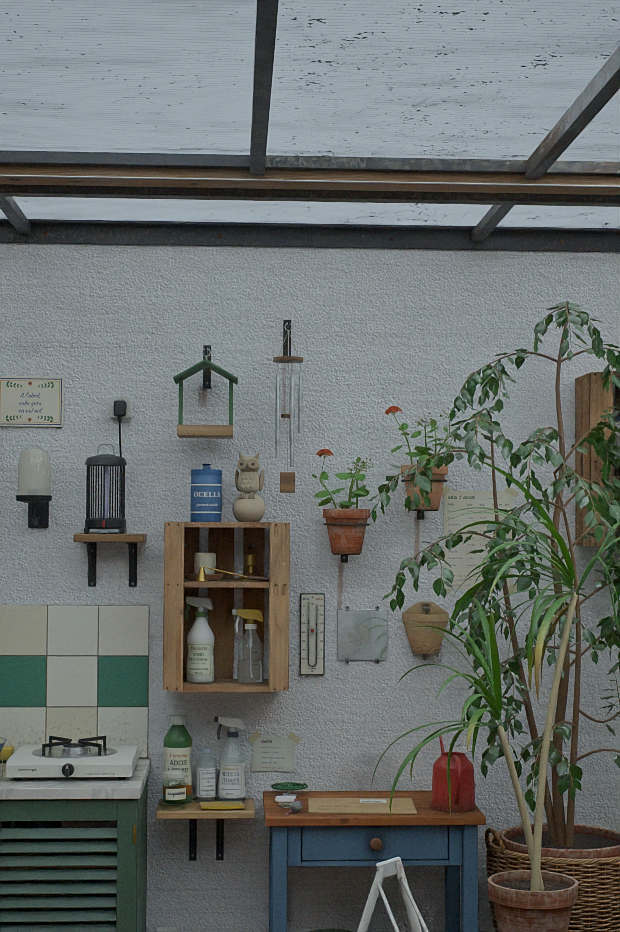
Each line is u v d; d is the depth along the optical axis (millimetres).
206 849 4369
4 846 3883
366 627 4412
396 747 4411
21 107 3196
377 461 4444
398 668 4421
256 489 4278
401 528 4439
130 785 3916
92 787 3884
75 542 4385
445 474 4345
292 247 4457
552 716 3647
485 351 4476
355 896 4386
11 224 4406
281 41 2748
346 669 4412
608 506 4128
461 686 4428
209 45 2773
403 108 3189
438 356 4467
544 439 3893
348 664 4413
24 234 4407
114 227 4422
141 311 4424
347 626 4410
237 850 4372
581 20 2624
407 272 4473
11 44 2773
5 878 3872
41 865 3877
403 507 4443
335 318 4454
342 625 4409
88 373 4409
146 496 4402
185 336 4429
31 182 3661
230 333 4436
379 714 4412
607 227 4458
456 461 4456
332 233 4457
